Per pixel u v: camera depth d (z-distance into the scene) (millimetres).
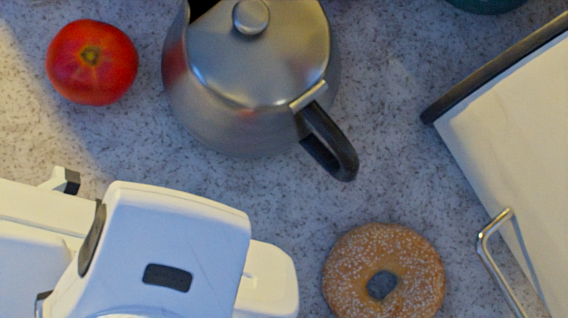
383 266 827
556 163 768
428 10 884
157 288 491
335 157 816
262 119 756
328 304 838
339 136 754
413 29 880
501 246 858
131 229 483
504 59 765
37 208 581
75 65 795
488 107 791
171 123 850
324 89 745
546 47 753
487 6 862
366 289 828
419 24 881
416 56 877
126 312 486
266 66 737
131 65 807
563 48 747
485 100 790
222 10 743
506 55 763
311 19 747
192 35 740
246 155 821
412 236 828
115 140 844
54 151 839
